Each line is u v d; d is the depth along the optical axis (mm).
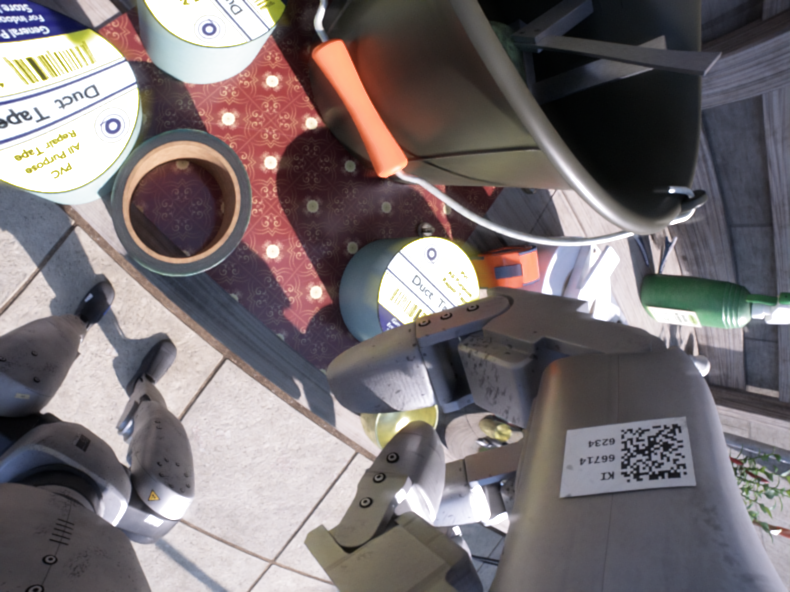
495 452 140
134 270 980
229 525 1167
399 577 75
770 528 1306
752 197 588
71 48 182
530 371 92
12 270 792
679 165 266
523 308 107
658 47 246
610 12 300
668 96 286
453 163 273
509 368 92
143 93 261
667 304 654
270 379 348
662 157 275
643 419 55
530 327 97
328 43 232
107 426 952
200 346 1096
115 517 347
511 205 485
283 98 325
